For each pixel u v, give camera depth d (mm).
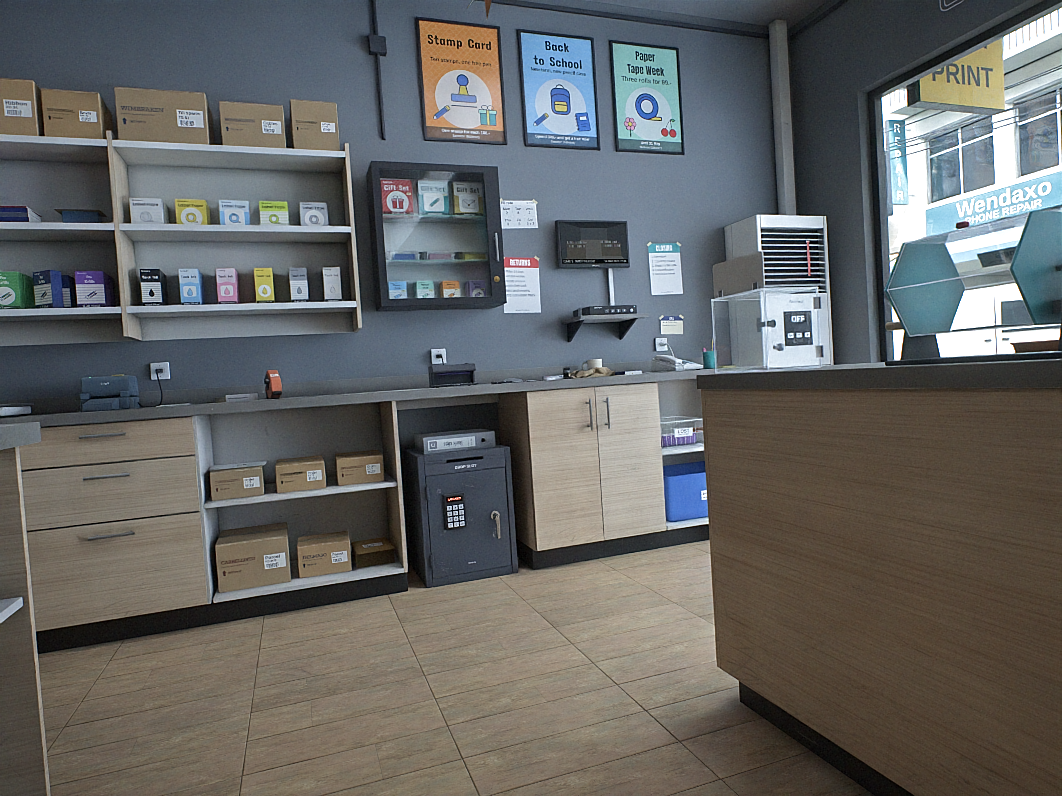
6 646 1292
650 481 3300
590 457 3188
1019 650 1040
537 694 1926
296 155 2963
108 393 2705
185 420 2600
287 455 3171
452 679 2058
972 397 1082
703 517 3502
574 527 3163
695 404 3934
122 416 2514
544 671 2072
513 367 3570
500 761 1601
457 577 3028
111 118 2896
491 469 3080
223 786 1574
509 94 3549
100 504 2506
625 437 3251
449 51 3431
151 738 1819
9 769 1296
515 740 1689
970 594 1110
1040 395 983
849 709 1383
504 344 3551
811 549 1453
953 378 1098
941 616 1165
